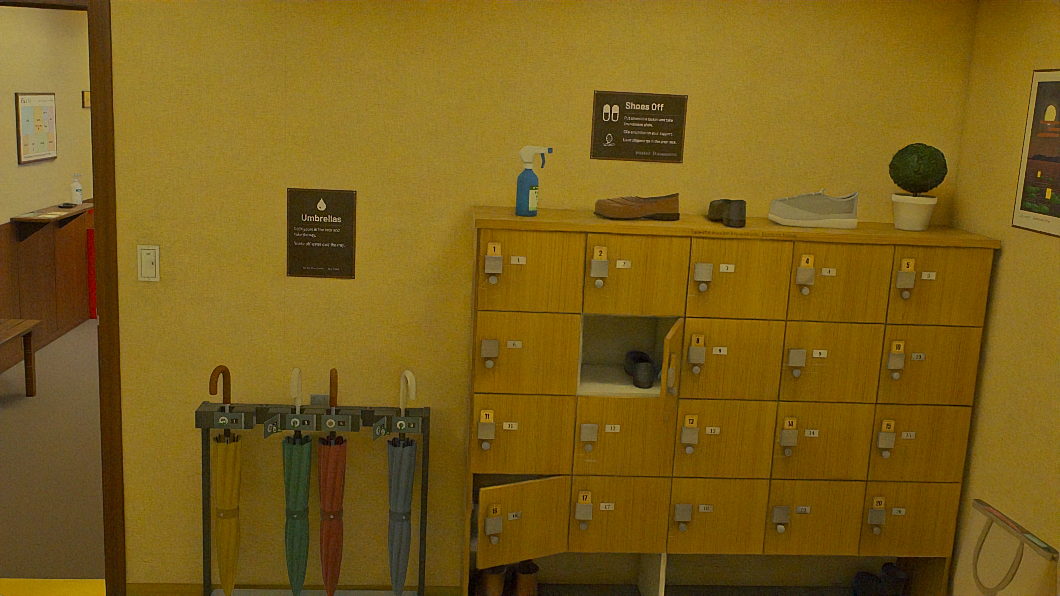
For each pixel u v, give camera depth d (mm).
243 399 3452
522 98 3330
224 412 3355
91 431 5201
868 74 3404
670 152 3397
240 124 3276
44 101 6573
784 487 3271
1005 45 3212
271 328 3412
